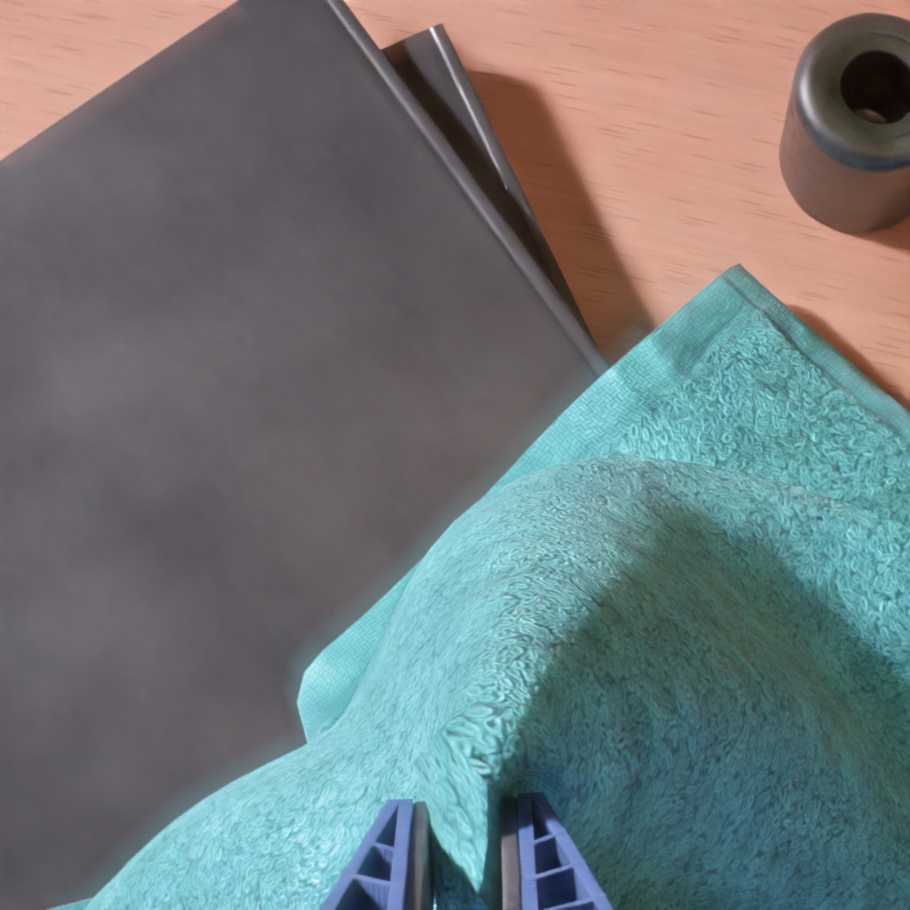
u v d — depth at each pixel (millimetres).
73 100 488
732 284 447
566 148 477
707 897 313
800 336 446
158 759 429
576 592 288
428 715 267
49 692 433
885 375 462
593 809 269
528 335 441
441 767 243
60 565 438
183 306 447
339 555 434
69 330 448
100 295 449
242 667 431
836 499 433
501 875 249
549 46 482
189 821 322
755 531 381
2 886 425
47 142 457
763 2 481
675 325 436
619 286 470
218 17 460
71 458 442
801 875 328
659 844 294
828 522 391
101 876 425
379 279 445
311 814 283
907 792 372
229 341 445
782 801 320
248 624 433
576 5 484
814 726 333
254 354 444
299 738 427
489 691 253
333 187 450
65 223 453
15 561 439
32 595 437
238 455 440
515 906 221
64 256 451
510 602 280
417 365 441
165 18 490
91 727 431
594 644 278
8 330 449
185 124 455
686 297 469
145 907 319
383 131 452
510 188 457
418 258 446
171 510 439
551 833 239
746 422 432
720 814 305
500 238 446
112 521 439
